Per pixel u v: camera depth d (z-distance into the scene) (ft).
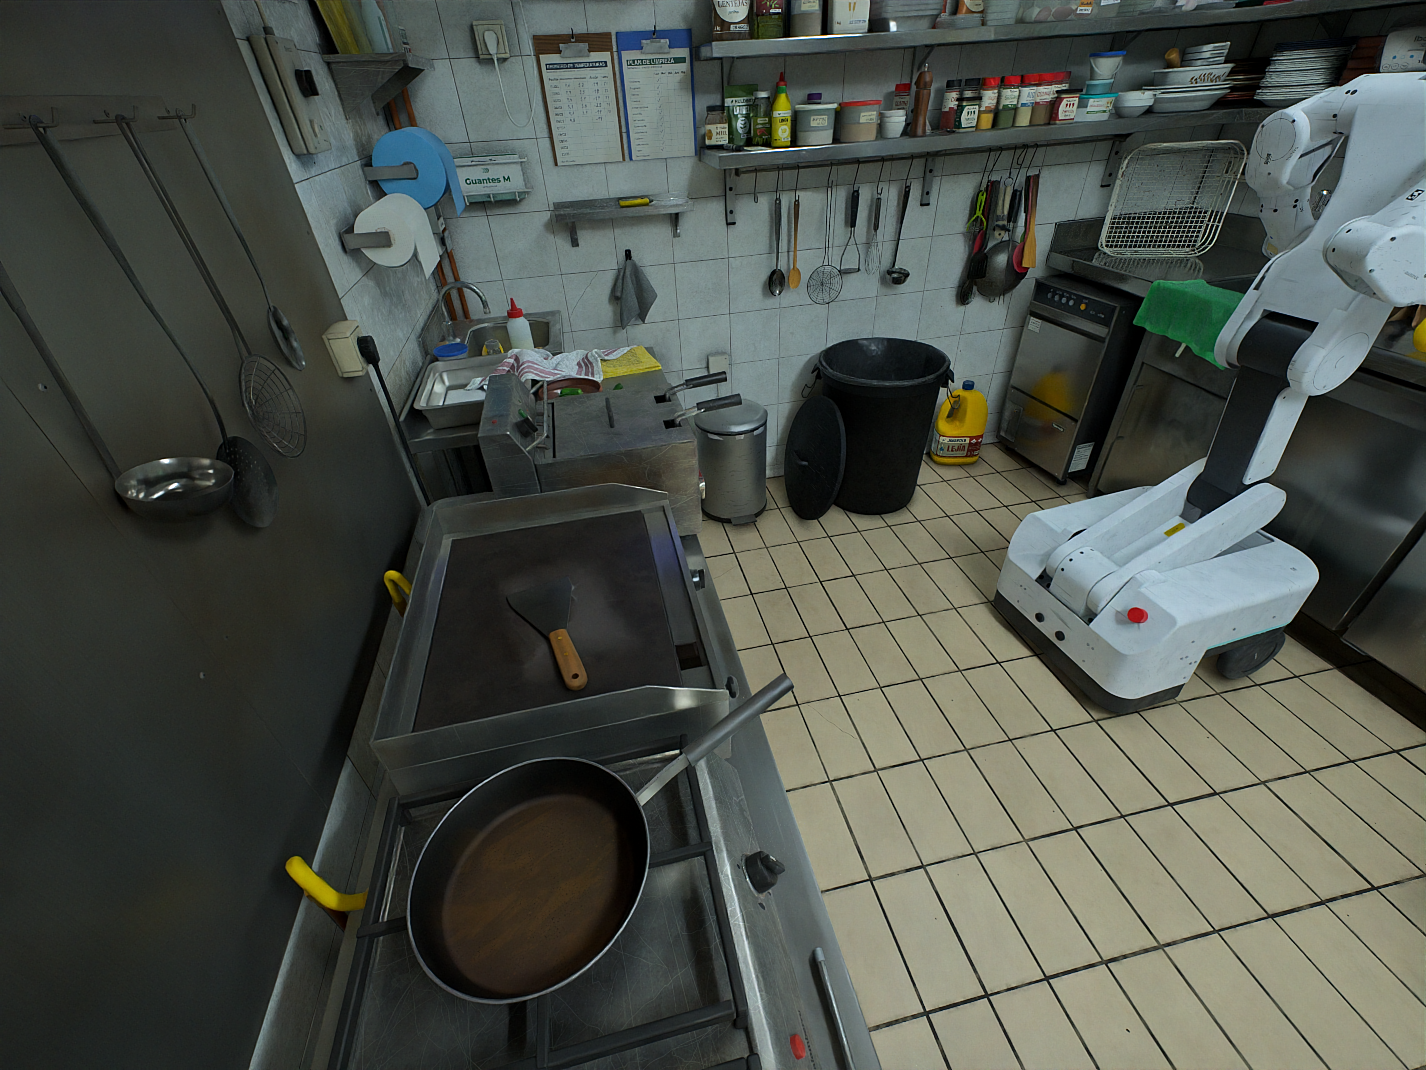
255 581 2.648
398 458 4.713
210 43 3.069
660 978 1.918
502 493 3.831
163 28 2.708
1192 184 8.317
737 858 2.244
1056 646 5.953
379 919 2.075
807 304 8.106
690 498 4.147
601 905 1.932
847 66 6.722
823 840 4.885
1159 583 5.270
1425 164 3.892
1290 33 7.135
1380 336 5.364
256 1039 2.232
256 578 2.658
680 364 8.196
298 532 3.065
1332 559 5.773
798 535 8.162
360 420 4.096
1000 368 9.296
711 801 2.381
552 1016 1.855
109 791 1.800
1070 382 8.125
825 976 2.200
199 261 2.473
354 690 3.375
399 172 5.176
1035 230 8.204
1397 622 5.384
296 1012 2.493
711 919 2.043
